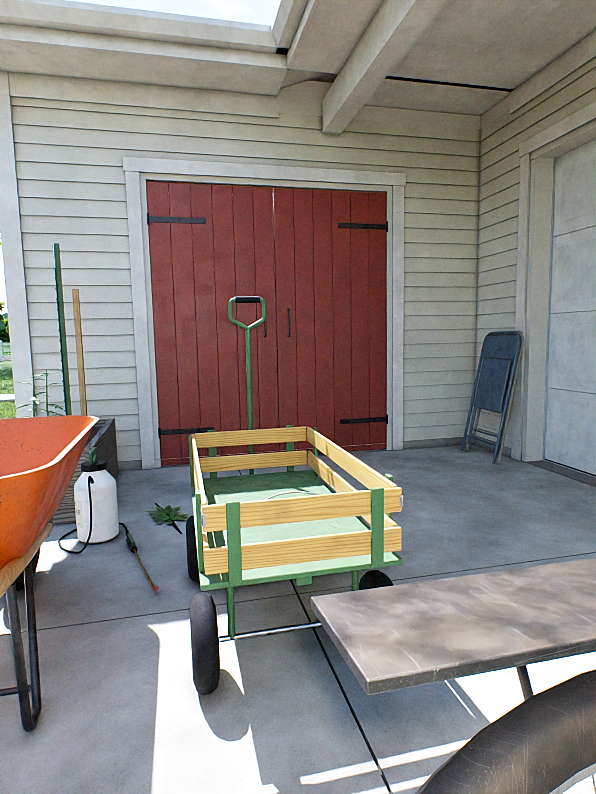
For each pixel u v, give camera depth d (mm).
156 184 3572
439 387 4256
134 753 1179
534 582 440
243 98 3622
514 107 3650
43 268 3460
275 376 3924
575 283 3417
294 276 3873
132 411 3691
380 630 363
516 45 3084
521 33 2961
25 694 1210
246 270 3784
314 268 3902
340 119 3565
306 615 1766
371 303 4041
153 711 1311
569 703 401
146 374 3675
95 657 1538
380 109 3888
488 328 4111
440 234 4105
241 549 1219
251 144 3686
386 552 1384
